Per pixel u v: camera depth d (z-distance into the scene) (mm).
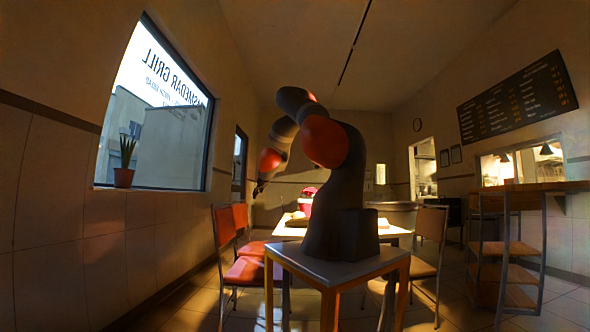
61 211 561
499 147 2030
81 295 591
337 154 591
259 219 4859
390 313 901
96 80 708
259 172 1168
